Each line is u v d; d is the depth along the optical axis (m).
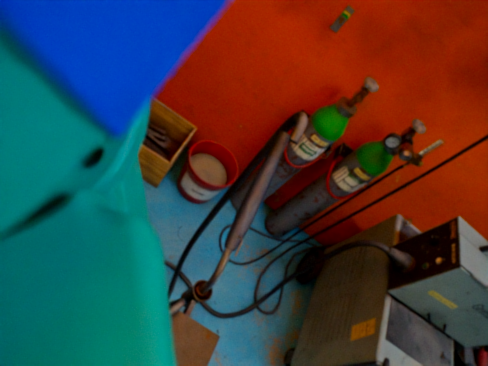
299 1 1.151
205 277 1.572
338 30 1.172
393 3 1.046
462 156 1.316
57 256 0.056
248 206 0.613
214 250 1.657
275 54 1.319
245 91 1.484
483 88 1.114
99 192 0.069
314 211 1.605
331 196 1.493
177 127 1.692
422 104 1.239
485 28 1.000
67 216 0.058
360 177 1.364
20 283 0.054
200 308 1.496
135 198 0.108
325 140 1.308
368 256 1.440
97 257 0.057
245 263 1.691
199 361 0.572
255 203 0.615
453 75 1.125
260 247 1.797
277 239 1.864
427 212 1.574
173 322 0.580
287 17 1.205
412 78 1.189
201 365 0.570
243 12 1.249
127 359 0.054
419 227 1.655
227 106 1.576
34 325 0.053
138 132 0.072
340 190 1.450
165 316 0.059
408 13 1.049
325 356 1.268
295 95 1.409
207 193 1.608
